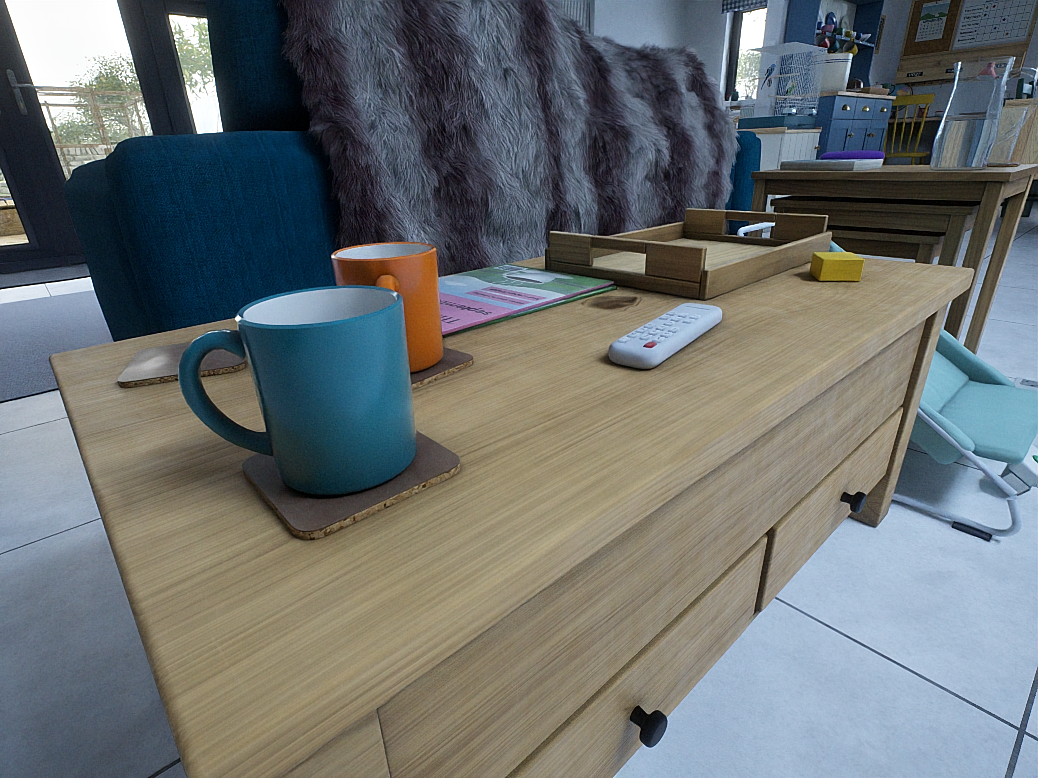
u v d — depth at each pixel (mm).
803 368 451
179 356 515
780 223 916
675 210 1510
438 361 469
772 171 1437
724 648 567
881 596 773
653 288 703
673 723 614
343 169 879
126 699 665
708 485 432
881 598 770
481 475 318
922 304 621
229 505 299
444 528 275
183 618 226
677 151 1431
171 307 824
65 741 619
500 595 248
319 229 921
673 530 413
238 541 271
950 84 5123
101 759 599
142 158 748
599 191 1271
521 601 260
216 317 857
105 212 906
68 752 607
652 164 1383
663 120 1413
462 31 1006
